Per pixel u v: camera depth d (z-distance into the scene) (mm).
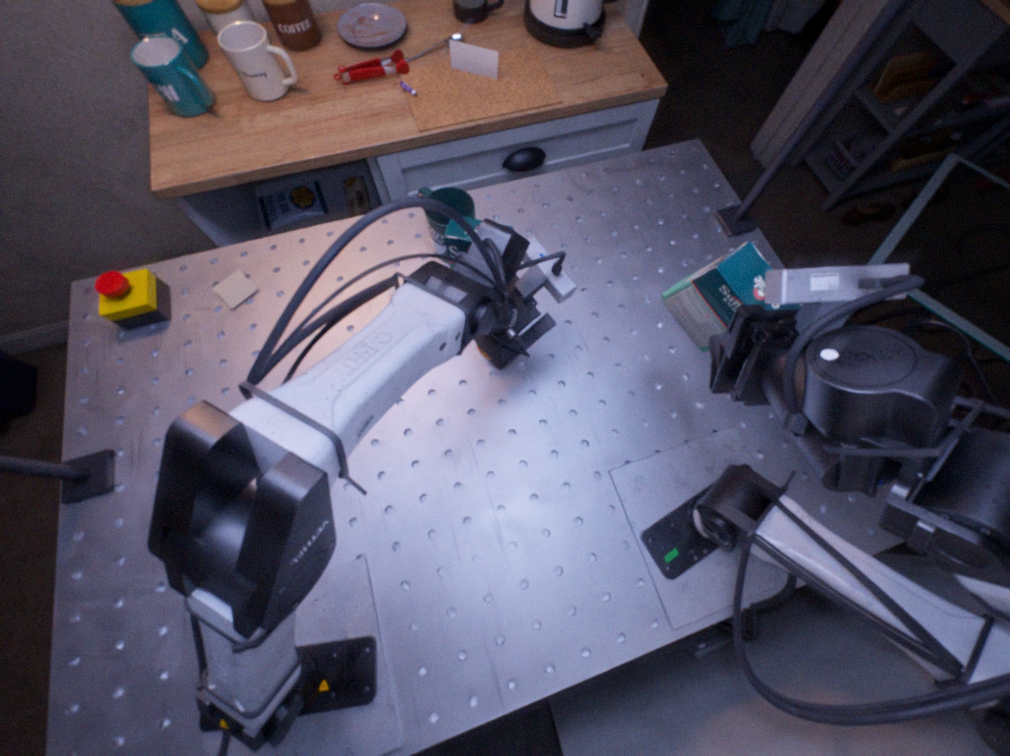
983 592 265
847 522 624
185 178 746
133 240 1305
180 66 731
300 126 803
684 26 2432
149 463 617
